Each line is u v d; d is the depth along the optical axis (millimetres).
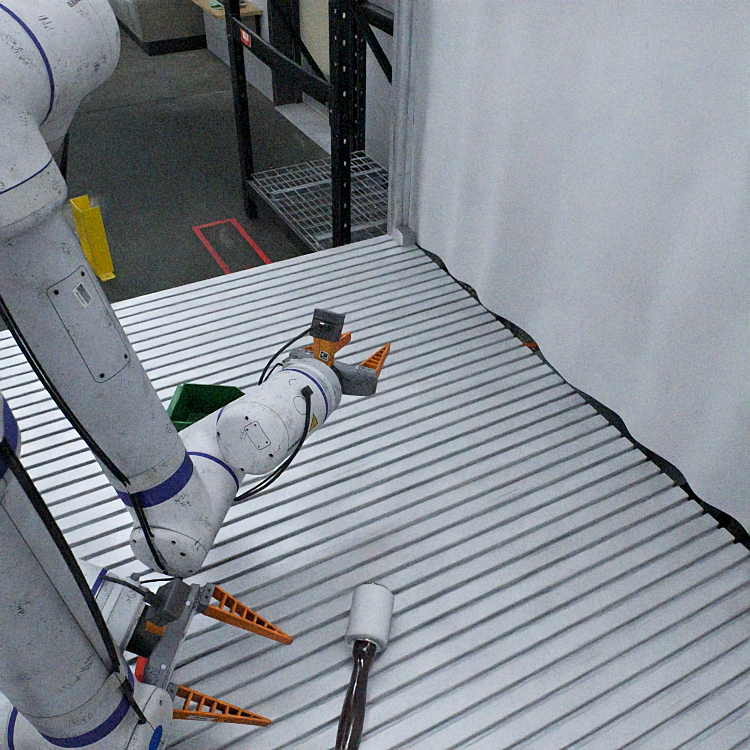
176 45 5318
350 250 1887
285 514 1237
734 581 1153
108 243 3318
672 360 1246
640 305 1291
